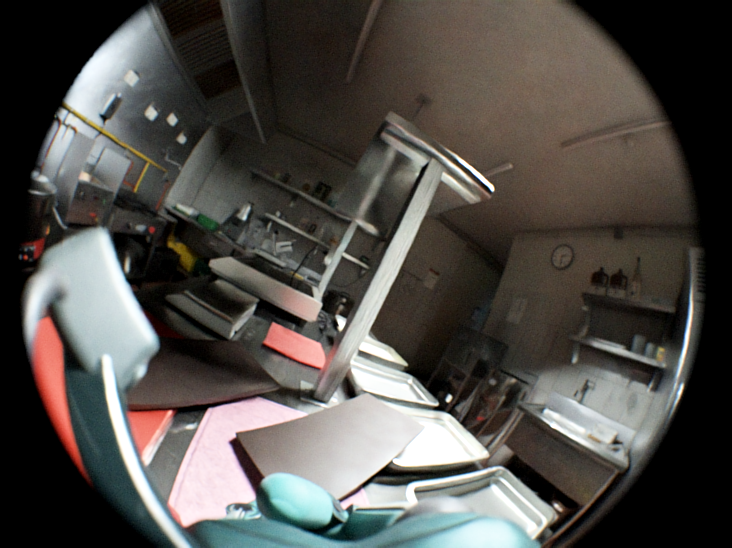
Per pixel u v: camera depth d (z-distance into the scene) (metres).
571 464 0.417
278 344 0.543
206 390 0.212
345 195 0.930
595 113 0.470
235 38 0.548
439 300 3.437
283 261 2.364
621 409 0.457
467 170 0.414
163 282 1.788
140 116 0.750
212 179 2.467
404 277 3.255
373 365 0.666
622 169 0.574
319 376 0.414
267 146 2.625
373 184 0.697
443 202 0.582
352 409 0.332
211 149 2.165
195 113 1.426
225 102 1.544
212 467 0.127
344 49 1.062
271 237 2.766
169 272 1.752
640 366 0.456
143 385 0.135
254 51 0.779
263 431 0.213
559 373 1.208
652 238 0.554
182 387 0.185
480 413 1.665
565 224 1.615
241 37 0.576
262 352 0.470
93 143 0.293
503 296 2.301
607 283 0.957
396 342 3.308
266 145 2.620
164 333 0.267
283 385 0.387
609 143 0.539
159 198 1.643
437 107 1.363
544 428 0.752
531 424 0.855
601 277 1.008
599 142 0.612
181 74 0.839
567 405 0.960
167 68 0.641
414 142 0.397
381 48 0.969
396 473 0.243
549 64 0.447
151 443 0.091
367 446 0.242
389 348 0.935
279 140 2.658
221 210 2.554
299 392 0.393
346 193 0.900
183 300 0.384
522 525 0.095
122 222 0.801
